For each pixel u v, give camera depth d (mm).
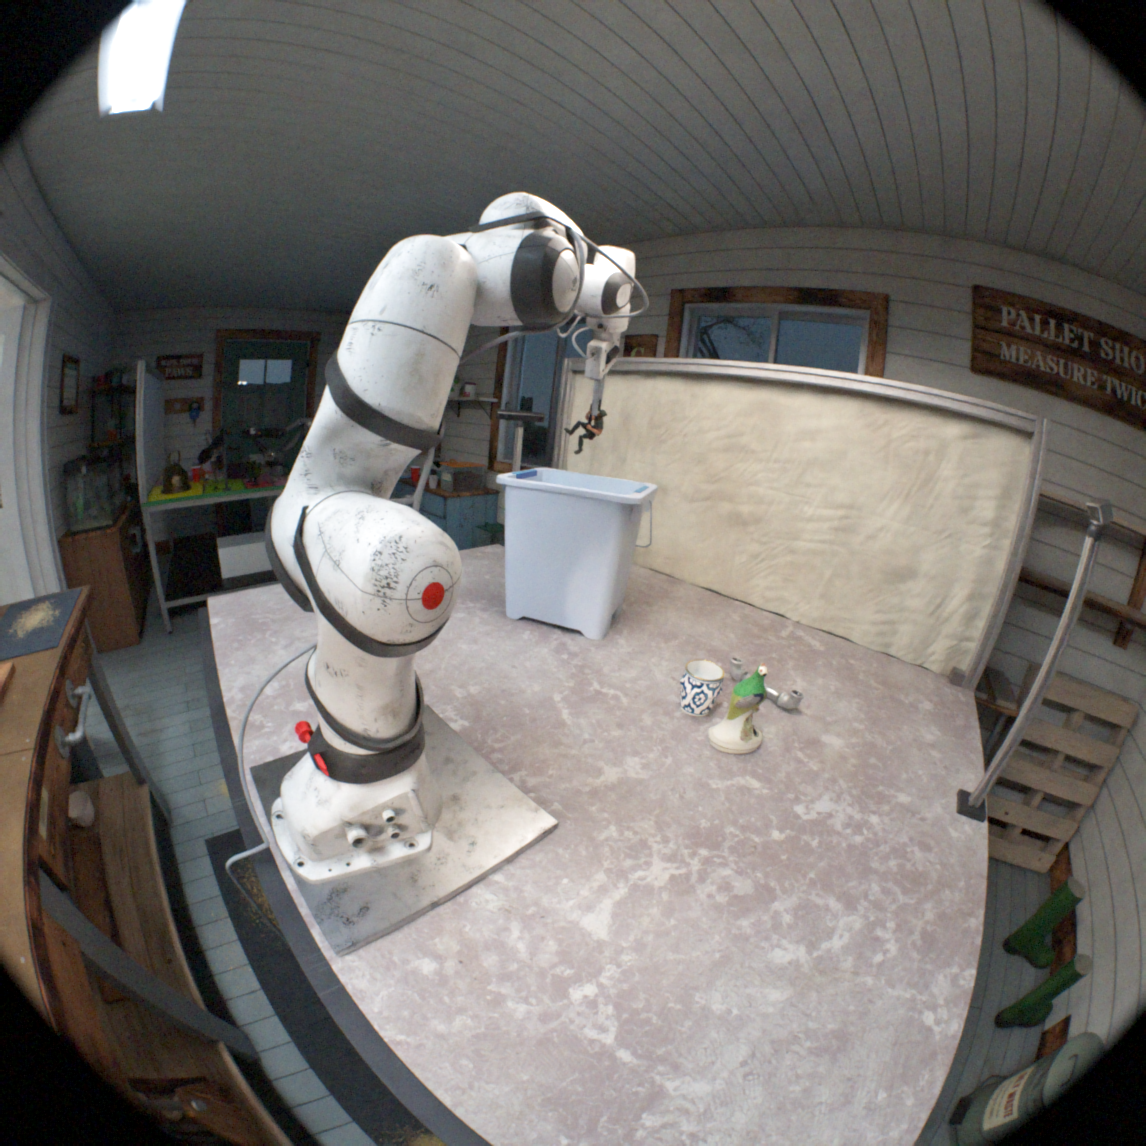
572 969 294
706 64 607
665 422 1378
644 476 1469
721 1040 213
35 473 885
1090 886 471
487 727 647
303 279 2480
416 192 1441
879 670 925
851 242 1299
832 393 1018
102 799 621
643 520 1493
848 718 734
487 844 425
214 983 437
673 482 1406
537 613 999
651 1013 248
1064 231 553
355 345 290
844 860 419
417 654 818
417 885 352
